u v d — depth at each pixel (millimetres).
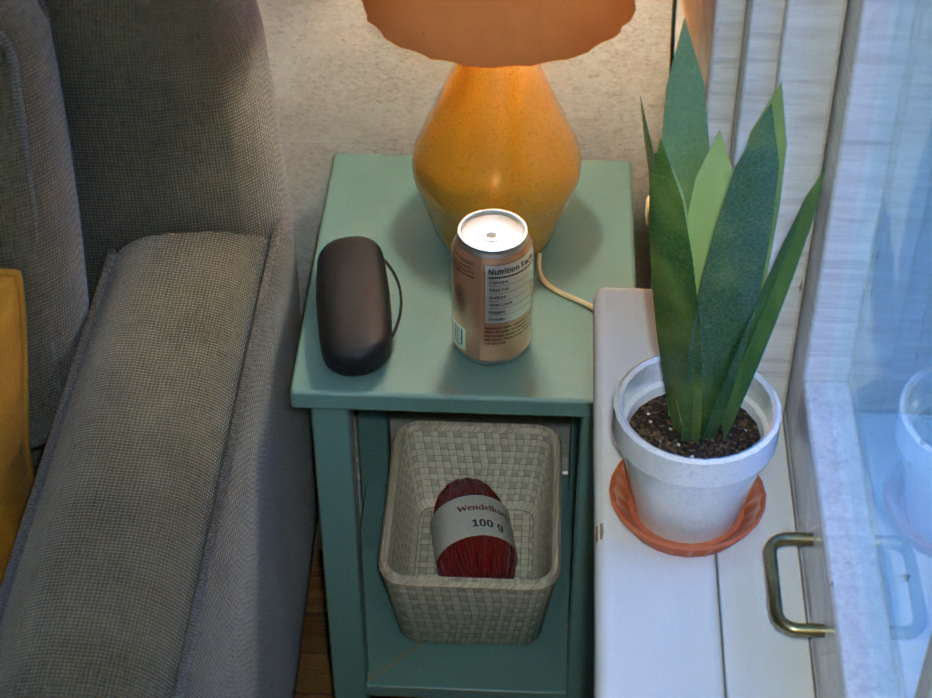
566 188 1532
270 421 1545
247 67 1516
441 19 1364
